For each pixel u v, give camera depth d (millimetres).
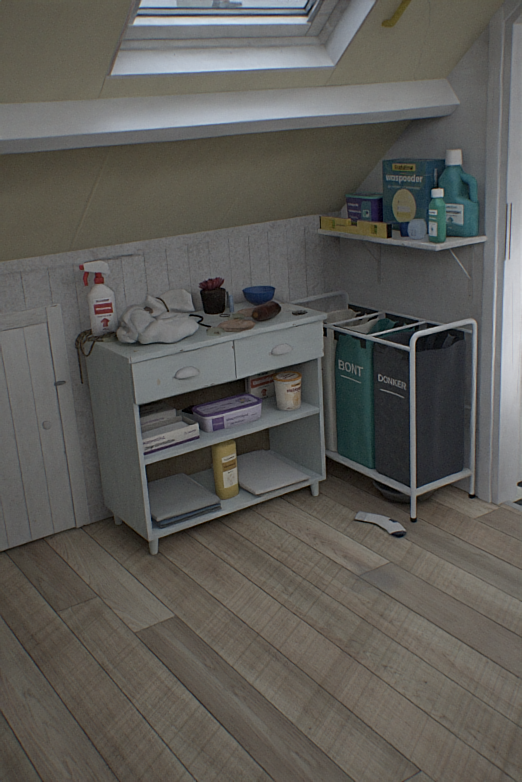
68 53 2129
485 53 2830
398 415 3128
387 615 2604
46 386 3068
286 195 3294
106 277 3114
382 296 3521
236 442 3549
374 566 2875
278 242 3496
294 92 2656
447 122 3028
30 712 2286
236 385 3482
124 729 2201
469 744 2080
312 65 2601
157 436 2952
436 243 2892
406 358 3018
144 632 2596
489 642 2450
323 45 2663
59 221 2803
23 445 3071
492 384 3115
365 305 3589
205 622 2627
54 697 2338
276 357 3085
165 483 3273
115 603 2759
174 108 2426
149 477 3353
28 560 3058
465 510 3216
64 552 3097
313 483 3383
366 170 3382
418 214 3091
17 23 1977
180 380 2884
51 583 2900
